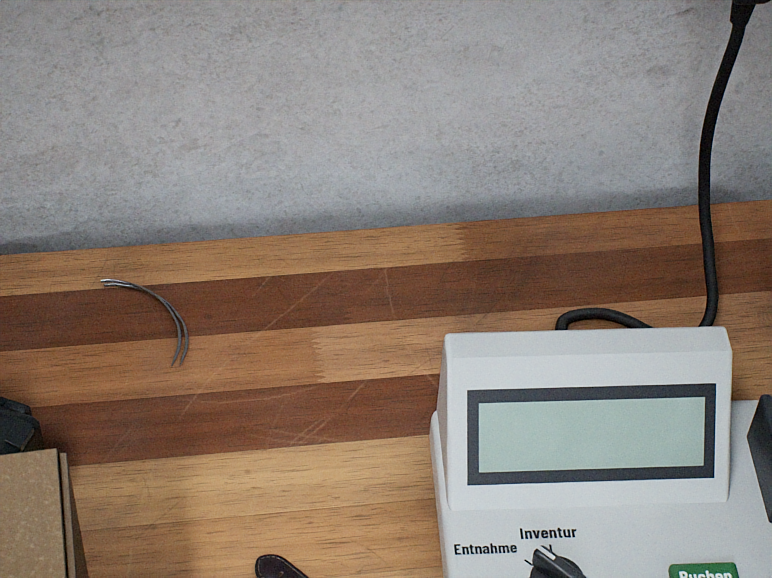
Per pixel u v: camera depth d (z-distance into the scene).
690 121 1.042
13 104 0.952
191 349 0.943
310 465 0.893
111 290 0.971
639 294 0.985
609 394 0.837
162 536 0.860
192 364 0.936
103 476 0.883
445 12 0.951
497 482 0.840
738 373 0.947
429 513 0.876
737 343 0.962
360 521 0.871
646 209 1.032
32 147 0.979
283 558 0.852
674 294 0.986
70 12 0.910
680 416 0.841
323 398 0.924
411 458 0.899
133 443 0.898
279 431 0.908
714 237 1.018
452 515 0.840
